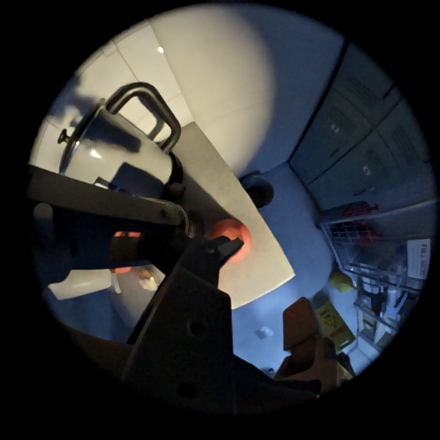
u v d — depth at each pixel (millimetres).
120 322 615
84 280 120
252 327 901
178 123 177
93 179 89
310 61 155
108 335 346
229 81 217
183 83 173
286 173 1158
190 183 250
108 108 67
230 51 125
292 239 1041
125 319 200
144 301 211
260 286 200
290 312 58
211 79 193
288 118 484
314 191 946
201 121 316
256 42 103
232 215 229
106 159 92
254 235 219
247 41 99
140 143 138
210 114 307
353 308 732
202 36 69
